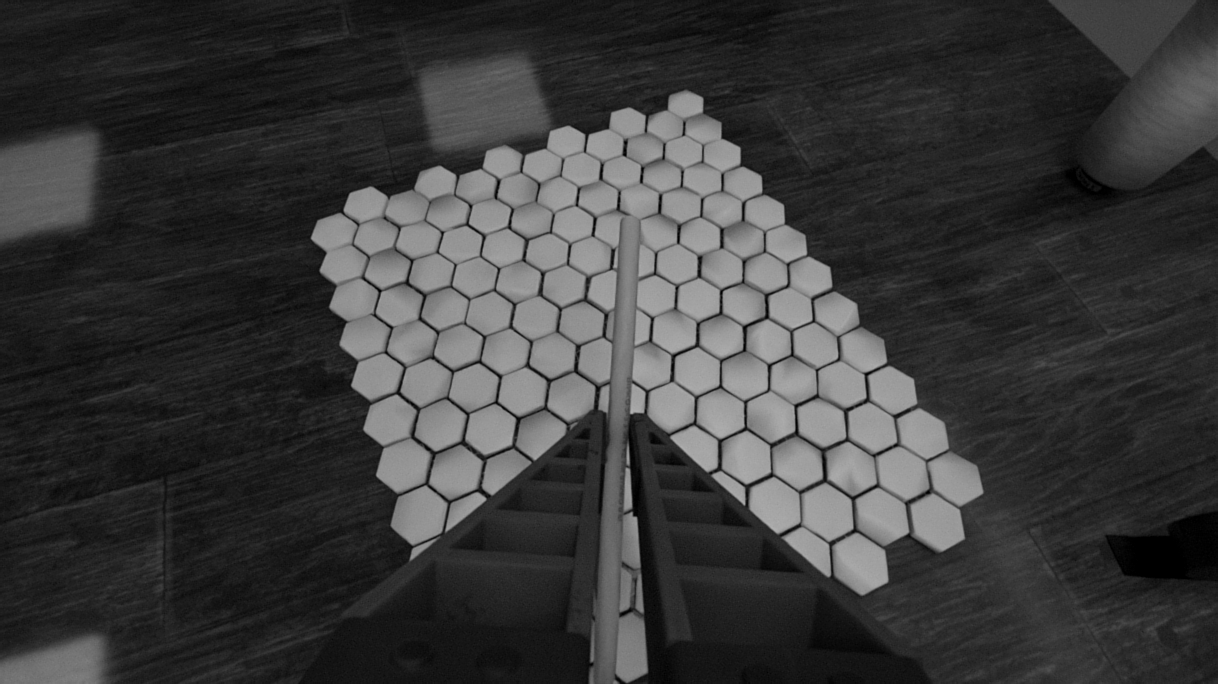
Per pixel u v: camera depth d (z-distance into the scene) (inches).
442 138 14.89
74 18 16.78
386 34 16.68
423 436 11.12
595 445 5.77
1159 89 11.93
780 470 10.92
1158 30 15.44
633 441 6.06
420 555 3.46
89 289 12.70
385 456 10.91
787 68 16.30
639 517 5.04
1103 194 14.39
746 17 17.29
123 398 11.58
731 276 12.87
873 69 16.34
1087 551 10.55
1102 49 16.83
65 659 9.53
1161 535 10.70
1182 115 11.84
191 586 10.05
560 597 3.46
